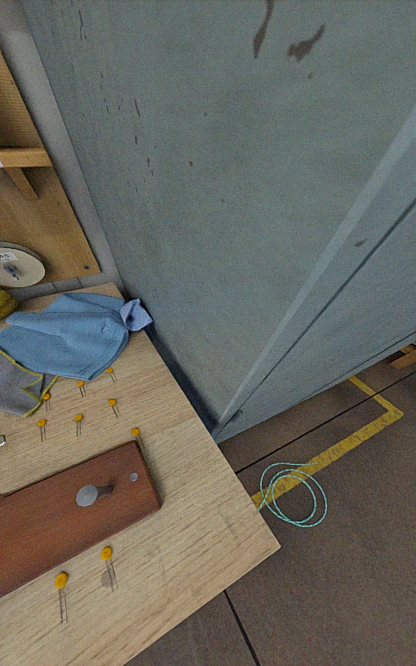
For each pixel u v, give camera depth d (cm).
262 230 7.7
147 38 8.4
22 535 19.2
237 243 9.2
